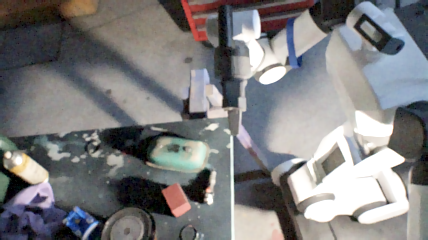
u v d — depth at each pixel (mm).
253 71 1143
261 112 2343
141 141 1395
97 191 1321
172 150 1296
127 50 2811
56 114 2611
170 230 1206
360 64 911
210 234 1178
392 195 1657
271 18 2375
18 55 2974
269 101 2375
